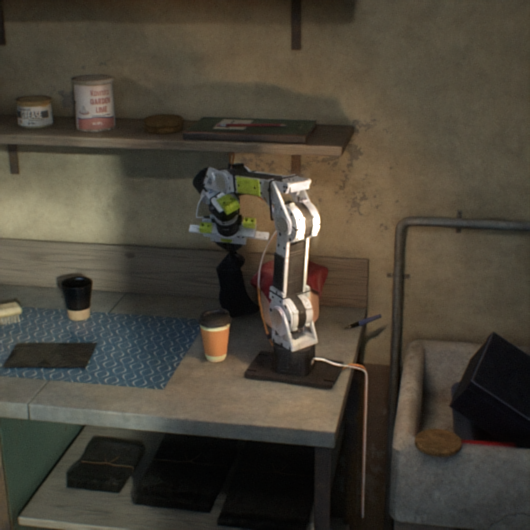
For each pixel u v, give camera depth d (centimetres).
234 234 241.6
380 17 238.3
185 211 266.0
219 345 229.9
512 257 252.6
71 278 258.2
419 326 264.2
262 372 224.0
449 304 260.4
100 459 253.2
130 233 271.5
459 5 233.7
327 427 202.3
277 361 222.4
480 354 232.3
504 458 207.1
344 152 251.7
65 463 254.4
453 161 247.0
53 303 267.7
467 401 226.7
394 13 237.3
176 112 256.7
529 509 209.8
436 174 249.0
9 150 269.1
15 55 260.0
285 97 249.7
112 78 243.5
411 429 217.7
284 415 207.3
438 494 212.8
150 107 257.7
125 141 236.1
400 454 211.4
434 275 258.4
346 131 241.8
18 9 255.4
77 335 247.1
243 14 244.5
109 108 244.4
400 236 251.1
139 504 236.4
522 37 233.5
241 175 224.1
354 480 277.0
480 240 252.7
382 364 270.3
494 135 242.7
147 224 269.5
